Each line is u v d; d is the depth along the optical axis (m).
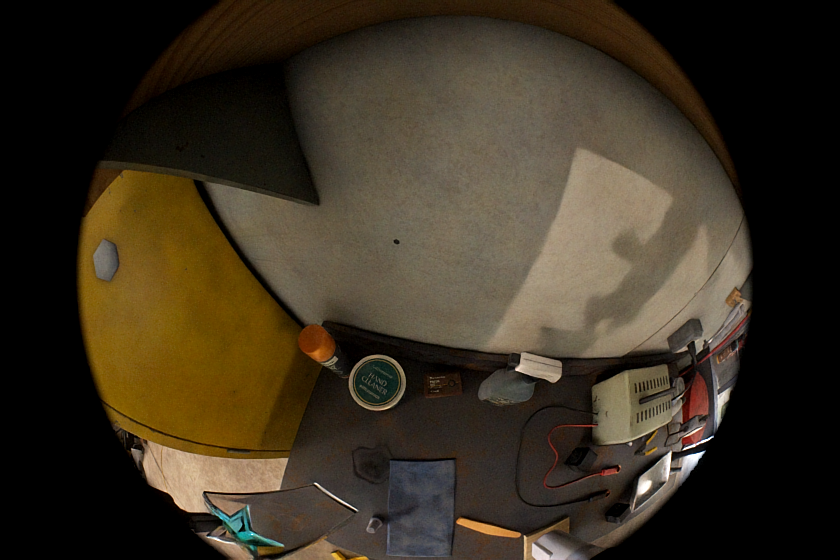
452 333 0.377
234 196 0.225
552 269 0.202
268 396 0.420
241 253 0.358
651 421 0.140
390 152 0.152
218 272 0.287
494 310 0.289
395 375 0.390
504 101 0.099
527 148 0.121
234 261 0.327
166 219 0.149
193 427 0.155
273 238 0.283
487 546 0.131
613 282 0.184
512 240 0.190
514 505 0.210
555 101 0.084
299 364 0.574
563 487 0.204
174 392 0.143
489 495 0.245
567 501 0.167
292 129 0.136
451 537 0.170
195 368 0.212
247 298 0.372
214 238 0.267
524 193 0.150
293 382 0.538
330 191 0.195
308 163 0.171
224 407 0.263
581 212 0.142
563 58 0.055
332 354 0.371
